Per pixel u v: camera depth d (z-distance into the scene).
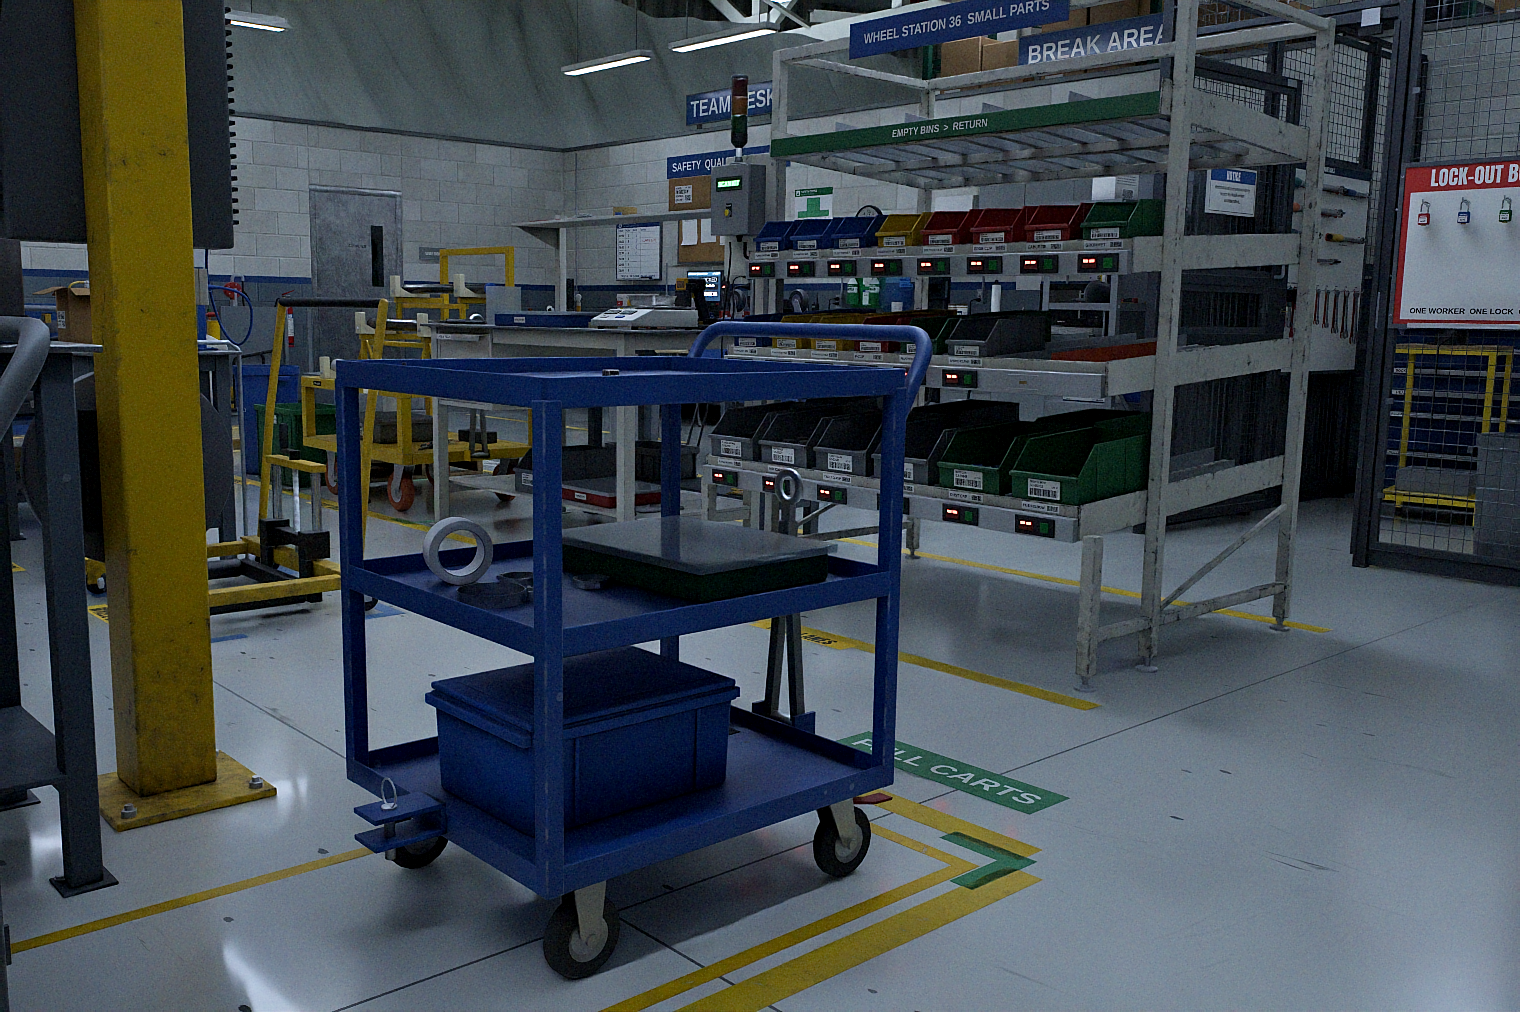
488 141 13.140
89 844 2.187
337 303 4.362
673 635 1.897
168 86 2.433
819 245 4.269
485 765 2.060
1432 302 4.957
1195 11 3.398
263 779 2.667
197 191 2.633
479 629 1.875
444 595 2.096
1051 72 4.616
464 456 6.292
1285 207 6.306
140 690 2.529
